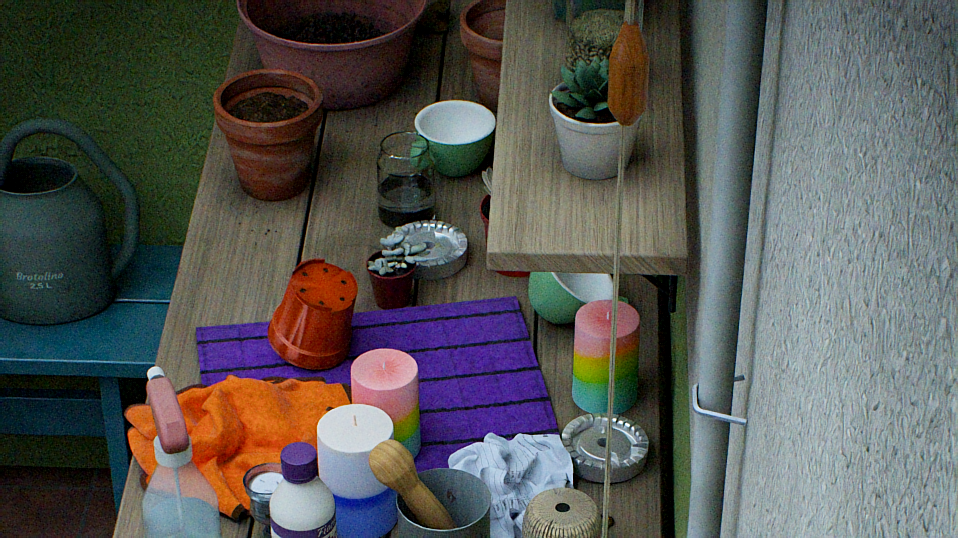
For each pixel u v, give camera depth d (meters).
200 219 2.679
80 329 3.218
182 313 2.545
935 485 0.684
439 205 2.702
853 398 0.889
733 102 1.265
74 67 3.196
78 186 3.143
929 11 0.724
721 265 1.336
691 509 1.469
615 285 1.799
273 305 2.557
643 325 2.532
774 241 1.261
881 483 0.802
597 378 2.386
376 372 2.299
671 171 2.050
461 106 2.756
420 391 2.437
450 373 2.460
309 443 2.339
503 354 2.485
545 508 2.200
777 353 1.222
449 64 2.935
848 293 0.915
